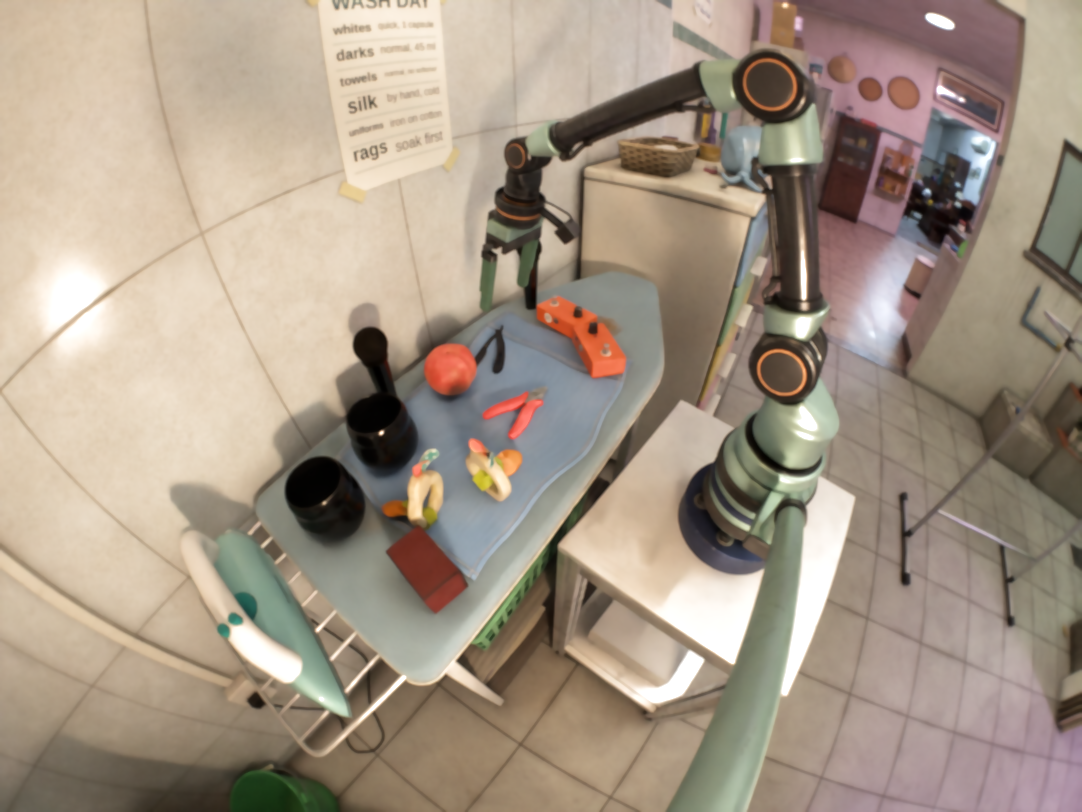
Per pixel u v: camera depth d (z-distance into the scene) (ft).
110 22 0.330
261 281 1.386
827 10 8.824
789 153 0.772
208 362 1.311
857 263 10.622
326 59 1.088
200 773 1.628
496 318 2.645
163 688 1.363
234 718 1.915
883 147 11.807
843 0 7.040
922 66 7.850
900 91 9.456
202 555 1.051
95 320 0.827
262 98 0.991
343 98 1.258
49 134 0.387
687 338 3.452
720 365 4.253
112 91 0.507
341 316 1.824
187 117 0.799
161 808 1.223
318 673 1.095
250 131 1.031
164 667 1.370
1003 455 4.585
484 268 1.777
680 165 2.788
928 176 24.194
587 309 2.724
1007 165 2.751
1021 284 3.618
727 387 6.219
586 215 3.249
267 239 1.325
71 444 0.843
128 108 0.595
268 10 0.769
